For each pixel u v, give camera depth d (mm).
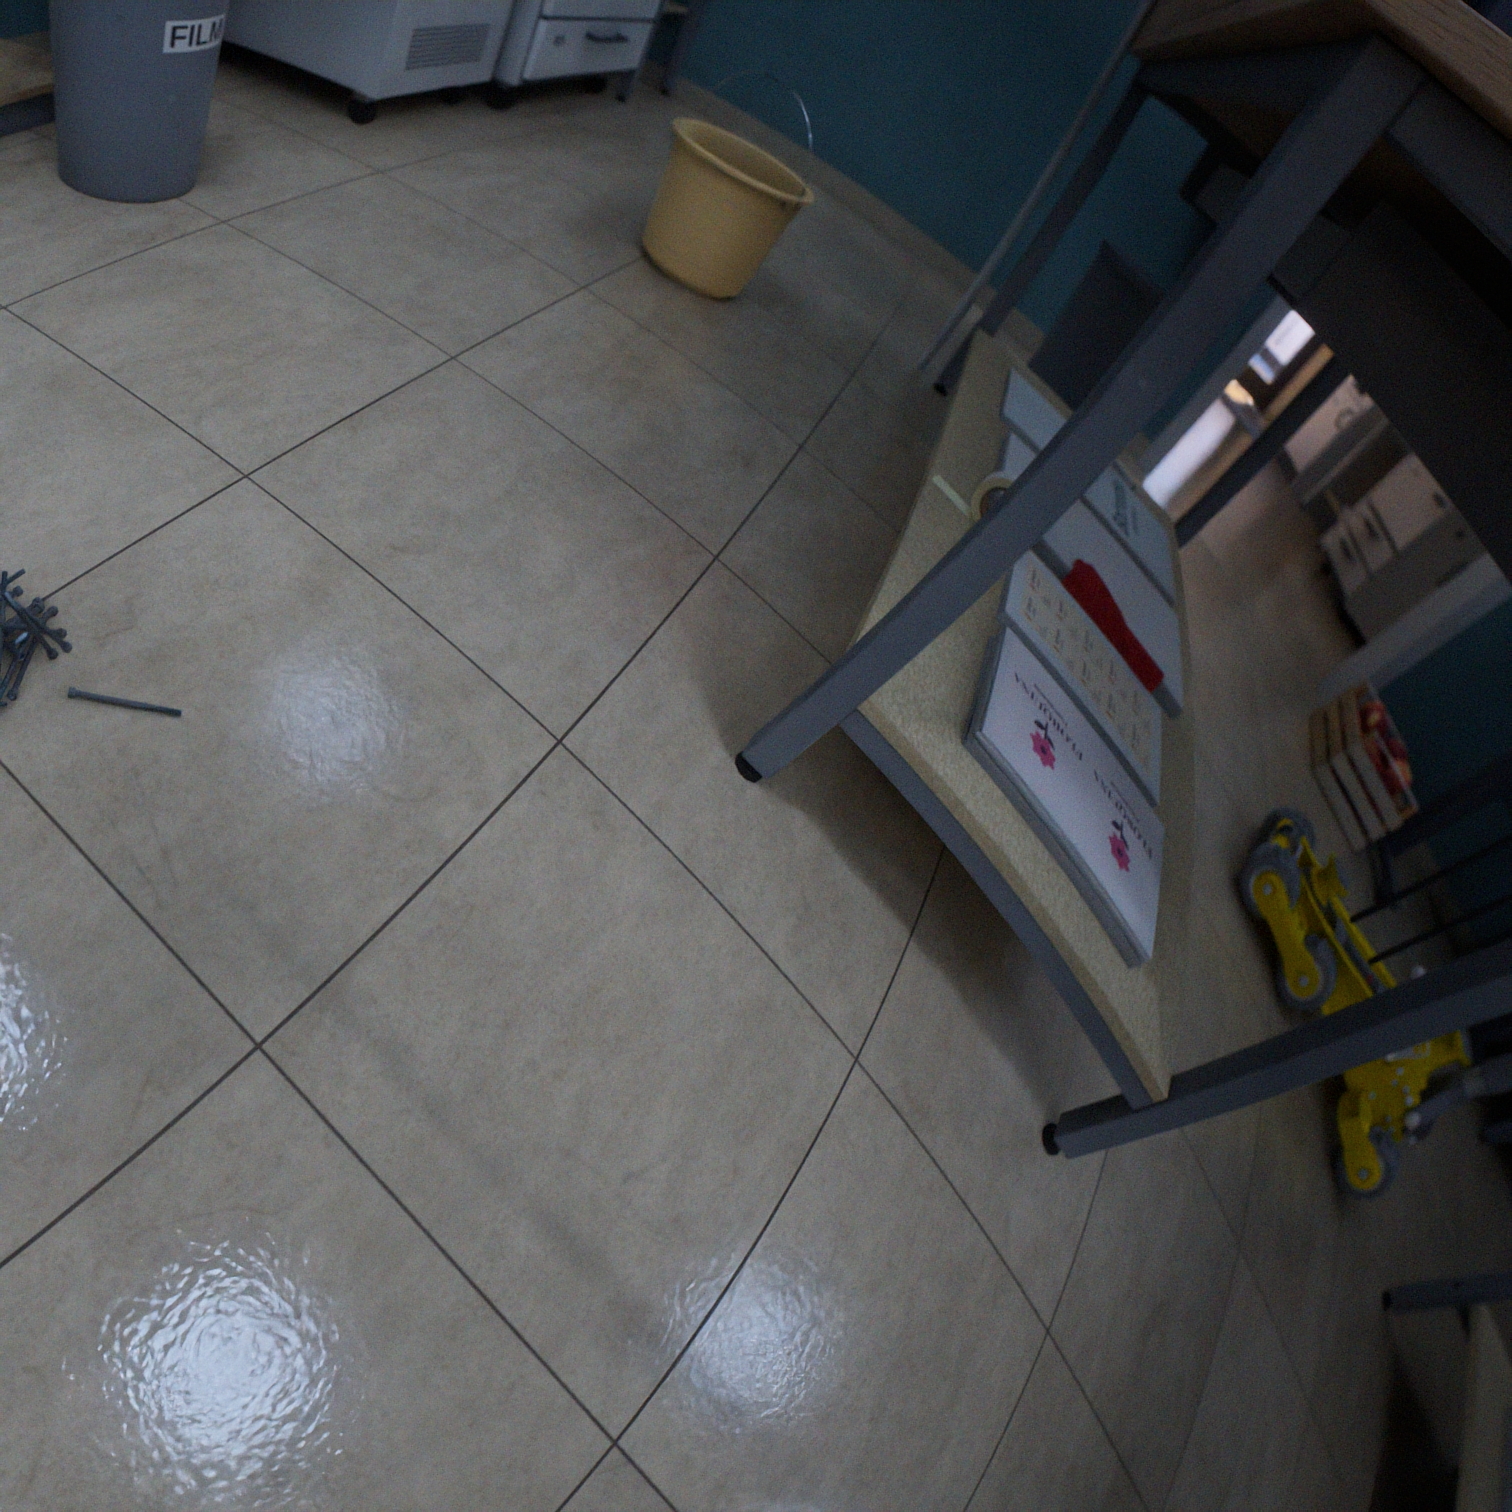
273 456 968
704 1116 627
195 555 897
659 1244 583
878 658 577
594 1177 612
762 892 716
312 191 1296
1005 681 584
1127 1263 482
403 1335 570
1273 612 1011
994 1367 476
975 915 691
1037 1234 526
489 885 729
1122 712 585
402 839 750
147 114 1108
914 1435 467
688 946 696
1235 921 645
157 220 1229
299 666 833
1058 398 944
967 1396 471
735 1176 601
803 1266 558
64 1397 561
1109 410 301
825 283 1328
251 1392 558
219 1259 602
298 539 908
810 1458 480
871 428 1080
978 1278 521
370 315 1113
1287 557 1177
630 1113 633
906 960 675
